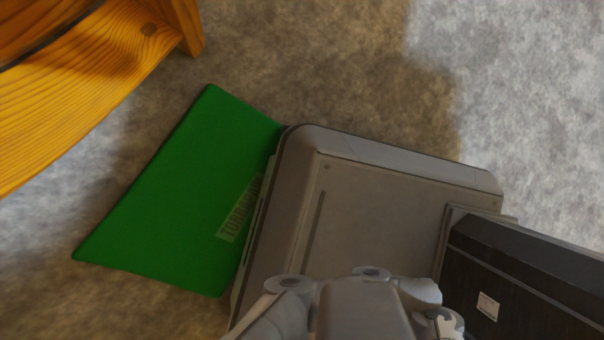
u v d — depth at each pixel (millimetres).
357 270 149
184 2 474
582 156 1361
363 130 980
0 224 708
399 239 744
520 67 1216
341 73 948
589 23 1351
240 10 841
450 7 1088
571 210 1345
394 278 146
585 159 1369
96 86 557
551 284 538
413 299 141
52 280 733
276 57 877
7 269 715
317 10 916
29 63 534
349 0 952
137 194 742
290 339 106
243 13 844
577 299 500
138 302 782
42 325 736
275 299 115
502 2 1173
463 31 1112
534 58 1242
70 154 729
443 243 779
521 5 1207
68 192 731
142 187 744
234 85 840
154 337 797
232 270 821
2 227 708
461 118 1121
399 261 746
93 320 758
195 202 784
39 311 732
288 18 887
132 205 739
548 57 1269
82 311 751
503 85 1188
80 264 744
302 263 659
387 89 1007
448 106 1098
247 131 823
